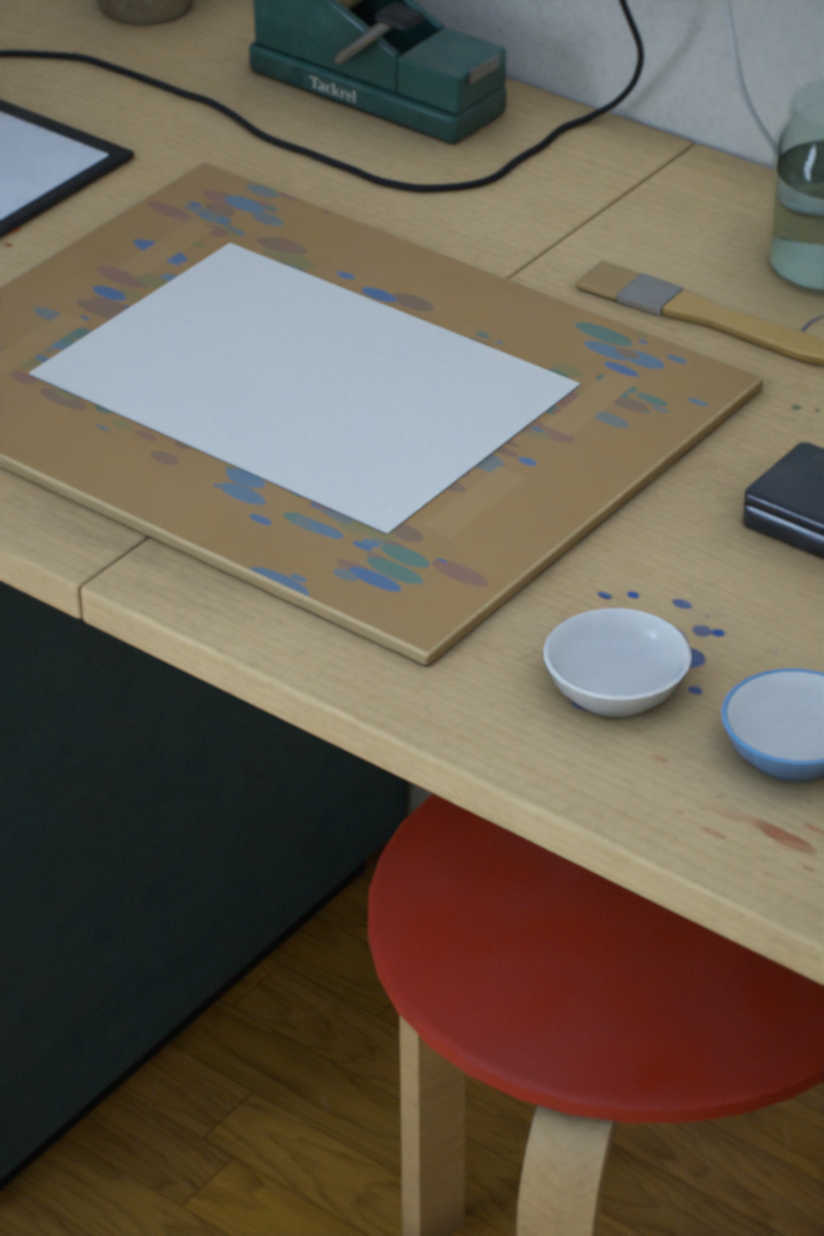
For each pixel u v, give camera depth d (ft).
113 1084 7.753
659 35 6.566
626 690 5.145
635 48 6.624
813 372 5.919
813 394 5.860
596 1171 5.767
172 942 7.599
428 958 6.029
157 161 6.577
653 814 4.920
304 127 6.689
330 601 5.315
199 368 5.886
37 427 5.739
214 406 5.784
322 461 5.640
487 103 6.650
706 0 6.443
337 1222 7.432
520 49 6.826
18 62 6.933
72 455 5.666
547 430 5.719
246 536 5.466
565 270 6.218
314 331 5.986
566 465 5.630
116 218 6.334
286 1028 7.945
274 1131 7.665
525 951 6.042
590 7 6.644
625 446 5.677
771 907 4.748
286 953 8.162
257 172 6.537
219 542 5.452
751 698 5.078
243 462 5.639
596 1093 5.744
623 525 5.533
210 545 5.445
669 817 4.914
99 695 6.946
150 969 7.562
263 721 7.559
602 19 6.640
